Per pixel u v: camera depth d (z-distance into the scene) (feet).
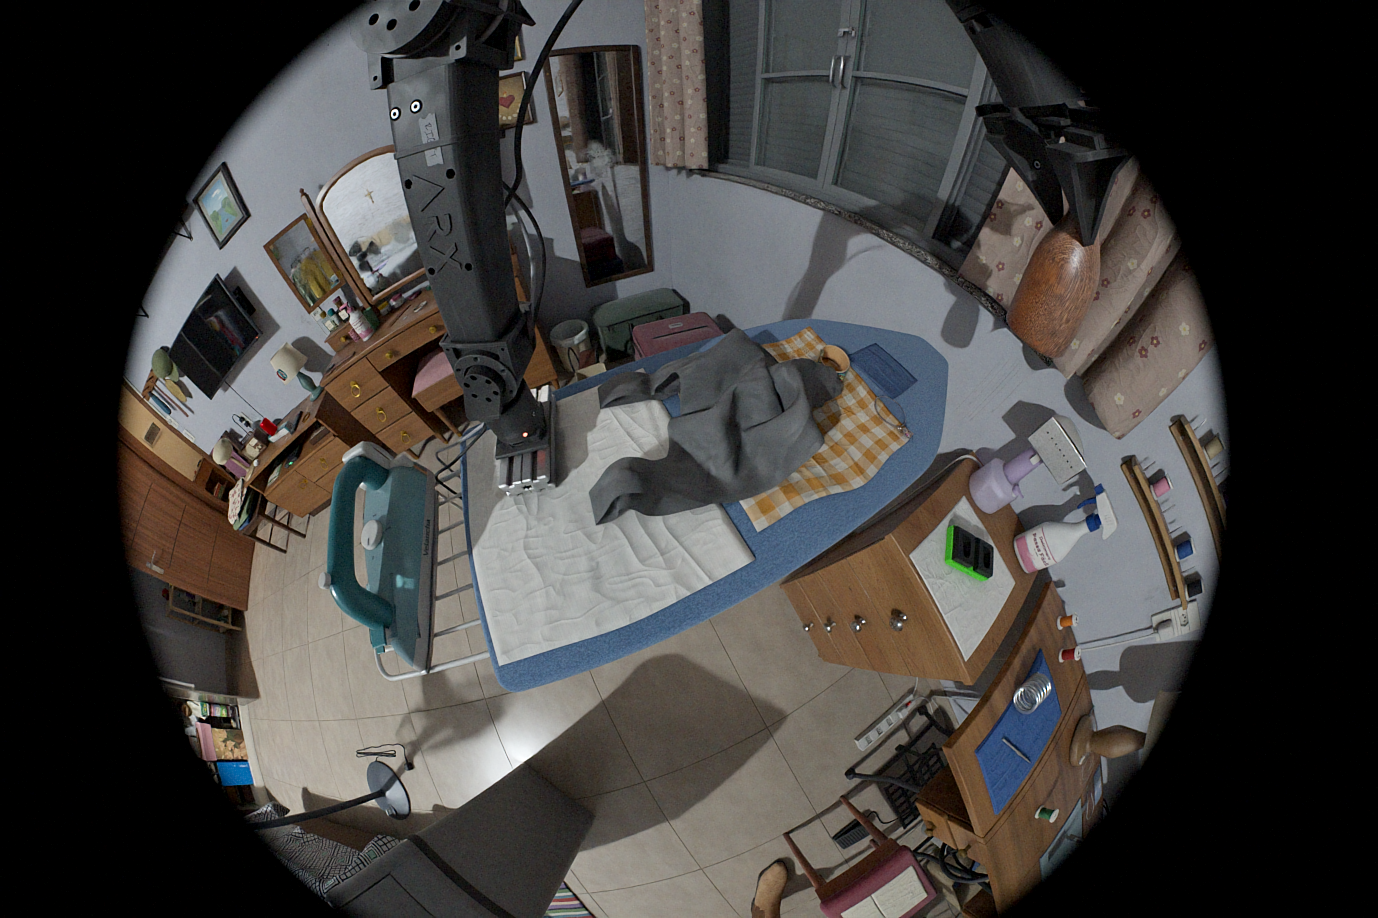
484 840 0.885
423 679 2.651
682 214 3.988
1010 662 0.773
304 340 2.409
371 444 0.897
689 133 2.220
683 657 3.030
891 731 2.247
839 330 1.545
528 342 0.768
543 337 4.416
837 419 1.182
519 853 0.934
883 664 1.665
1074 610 0.783
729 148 2.657
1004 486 1.168
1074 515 0.847
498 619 0.800
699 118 2.026
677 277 5.305
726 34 1.174
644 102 2.407
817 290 2.555
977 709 0.710
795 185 2.047
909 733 2.170
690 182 3.318
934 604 1.131
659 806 2.039
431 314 2.786
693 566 0.895
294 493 3.063
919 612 1.251
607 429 1.175
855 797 1.833
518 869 0.761
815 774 2.122
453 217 0.336
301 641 2.419
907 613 1.351
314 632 2.602
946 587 1.164
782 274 2.883
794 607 3.029
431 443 4.734
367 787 1.374
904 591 1.350
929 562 1.249
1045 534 0.943
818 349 1.429
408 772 1.801
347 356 2.451
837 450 1.100
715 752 2.410
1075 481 0.826
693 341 3.431
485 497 1.027
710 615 0.829
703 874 1.426
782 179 2.138
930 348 1.521
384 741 1.971
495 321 0.570
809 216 2.105
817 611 2.517
